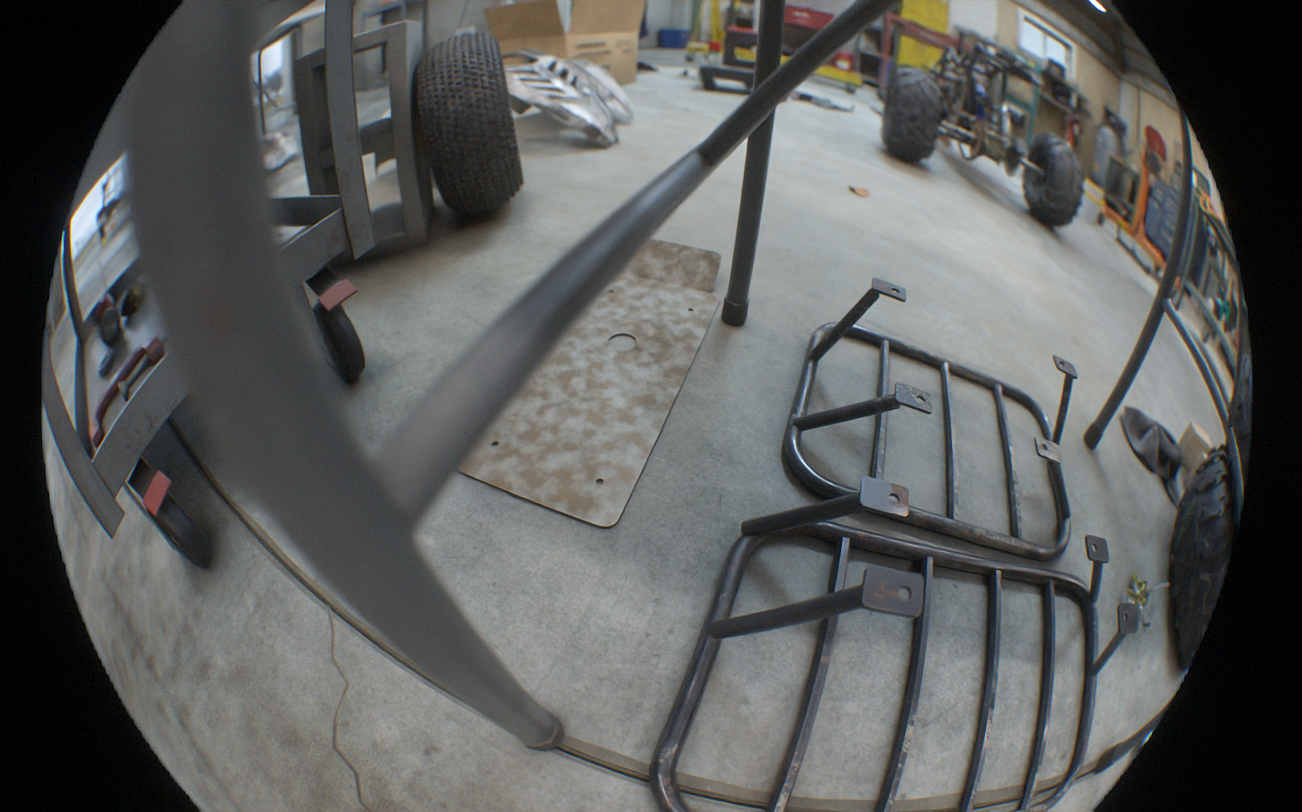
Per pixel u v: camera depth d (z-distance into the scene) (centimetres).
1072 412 51.0
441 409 10.2
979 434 47.4
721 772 24.5
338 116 31.9
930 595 32.4
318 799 17.3
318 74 47.8
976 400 51.6
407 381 49.9
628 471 42.6
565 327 13.7
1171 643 18.0
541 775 23.8
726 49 196.6
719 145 23.5
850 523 39.4
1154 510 35.8
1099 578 26.0
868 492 30.6
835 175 111.4
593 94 114.6
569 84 109.2
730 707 28.2
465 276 65.7
